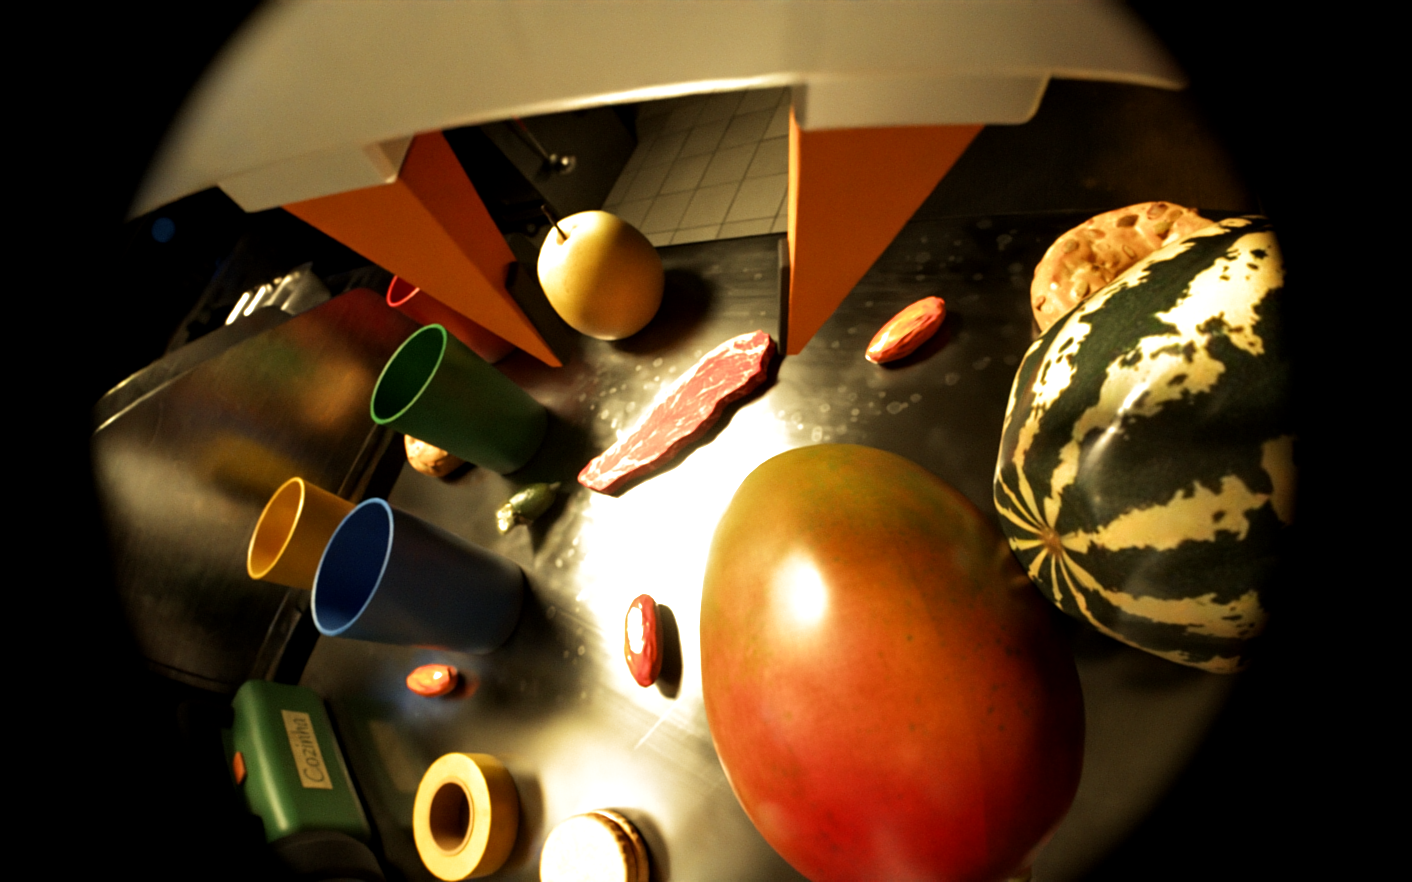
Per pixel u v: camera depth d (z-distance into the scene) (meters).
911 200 0.075
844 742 0.113
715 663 0.148
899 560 0.127
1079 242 0.208
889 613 0.120
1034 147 1.354
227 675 0.408
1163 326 0.096
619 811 0.224
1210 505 0.083
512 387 0.356
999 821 0.101
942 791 0.103
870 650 0.117
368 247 0.085
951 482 0.220
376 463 0.490
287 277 0.876
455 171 0.085
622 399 0.350
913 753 0.106
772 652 0.131
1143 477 0.093
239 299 3.079
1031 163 1.336
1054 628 0.124
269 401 0.426
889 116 0.059
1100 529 0.099
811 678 0.122
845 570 0.129
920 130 0.063
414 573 0.248
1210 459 0.084
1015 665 0.112
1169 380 0.091
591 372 0.381
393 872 0.265
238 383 0.404
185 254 6.546
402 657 0.345
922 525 0.134
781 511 0.154
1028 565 0.130
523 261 0.587
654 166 2.365
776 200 1.806
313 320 0.447
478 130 1.924
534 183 2.135
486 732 0.280
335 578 0.273
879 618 0.120
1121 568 0.096
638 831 0.215
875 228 0.081
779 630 0.132
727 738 0.138
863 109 0.058
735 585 0.150
